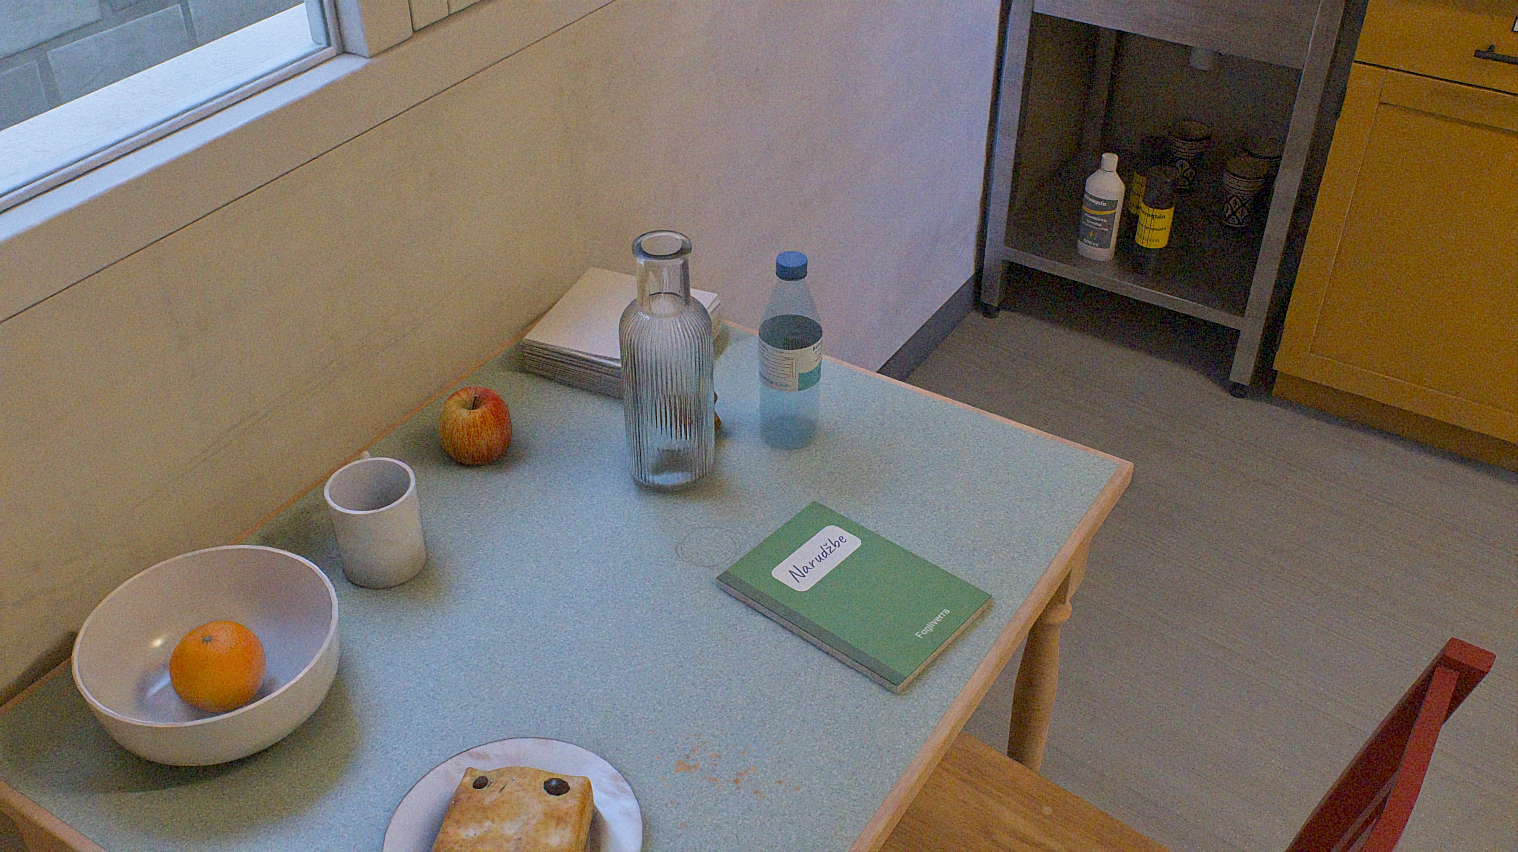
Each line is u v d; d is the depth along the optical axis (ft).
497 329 5.691
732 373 5.441
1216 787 6.957
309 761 3.995
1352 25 9.657
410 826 3.766
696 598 4.494
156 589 4.232
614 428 5.175
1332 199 8.337
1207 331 10.037
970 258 9.936
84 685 3.889
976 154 9.399
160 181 4.138
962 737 5.268
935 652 4.281
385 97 4.774
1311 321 8.792
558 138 5.624
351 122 4.682
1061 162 10.919
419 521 4.519
